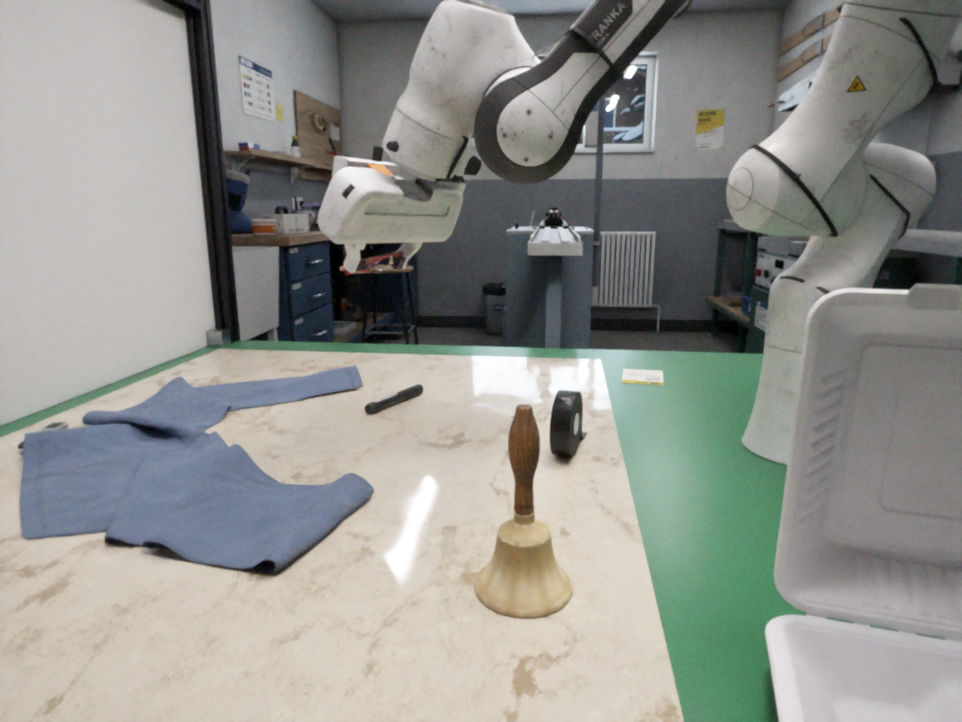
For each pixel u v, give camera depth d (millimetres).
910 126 2959
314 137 4536
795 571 426
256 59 3662
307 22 4403
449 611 491
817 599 422
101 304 1106
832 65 666
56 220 1003
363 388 1101
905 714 389
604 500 678
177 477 706
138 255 1199
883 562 426
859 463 419
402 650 448
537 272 3037
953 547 415
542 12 4750
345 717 388
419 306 5444
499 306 5037
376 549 581
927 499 413
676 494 694
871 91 643
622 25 550
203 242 1415
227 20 3327
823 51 3912
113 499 663
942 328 374
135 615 486
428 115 651
